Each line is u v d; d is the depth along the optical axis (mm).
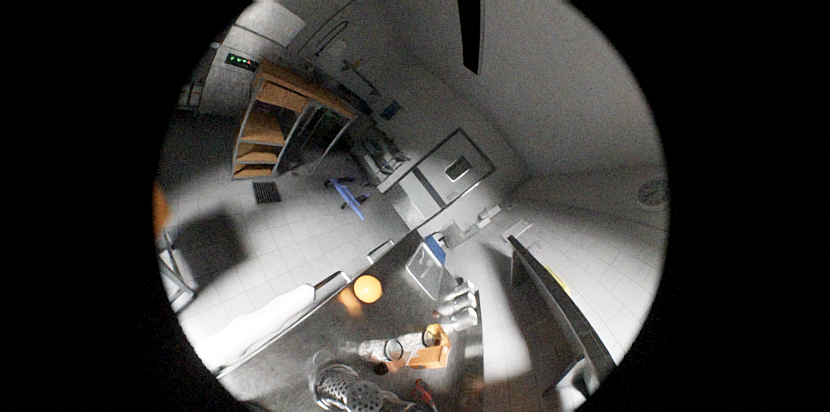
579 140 725
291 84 599
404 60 2329
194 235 285
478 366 373
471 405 201
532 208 1322
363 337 288
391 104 2698
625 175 317
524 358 278
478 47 894
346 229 1701
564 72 421
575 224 617
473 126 2381
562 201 921
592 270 319
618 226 280
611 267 227
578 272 388
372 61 1992
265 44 416
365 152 3125
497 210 2054
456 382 322
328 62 1519
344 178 2097
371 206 2483
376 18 1138
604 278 235
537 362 224
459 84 1997
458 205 2670
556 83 566
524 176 2212
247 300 468
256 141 713
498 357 362
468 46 979
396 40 1747
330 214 1628
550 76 565
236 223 648
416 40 1556
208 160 493
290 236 1049
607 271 238
